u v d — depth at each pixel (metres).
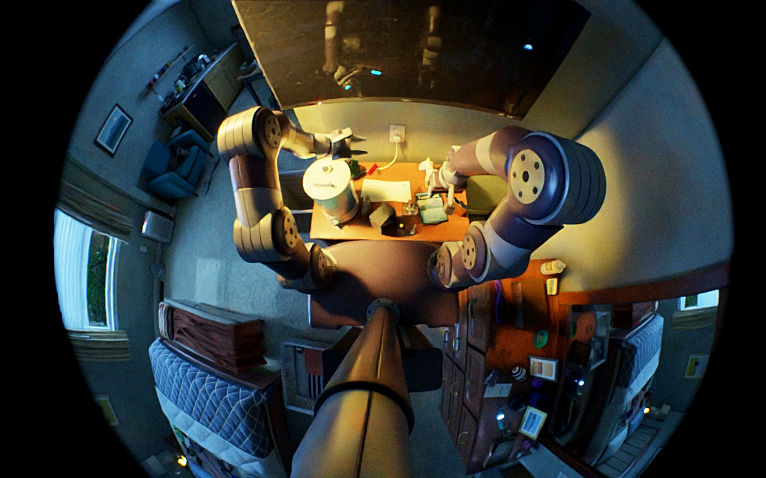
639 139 0.307
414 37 0.347
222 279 1.601
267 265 0.303
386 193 1.008
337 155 0.566
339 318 0.515
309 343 1.413
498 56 0.362
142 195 1.107
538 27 0.225
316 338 1.532
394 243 0.569
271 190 0.263
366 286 0.539
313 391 1.376
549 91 0.498
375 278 0.545
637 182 0.370
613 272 0.517
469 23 0.282
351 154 0.594
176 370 0.770
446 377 1.307
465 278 0.373
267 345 1.483
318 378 1.412
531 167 0.146
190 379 0.777
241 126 0.197
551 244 0.967
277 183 0.277
